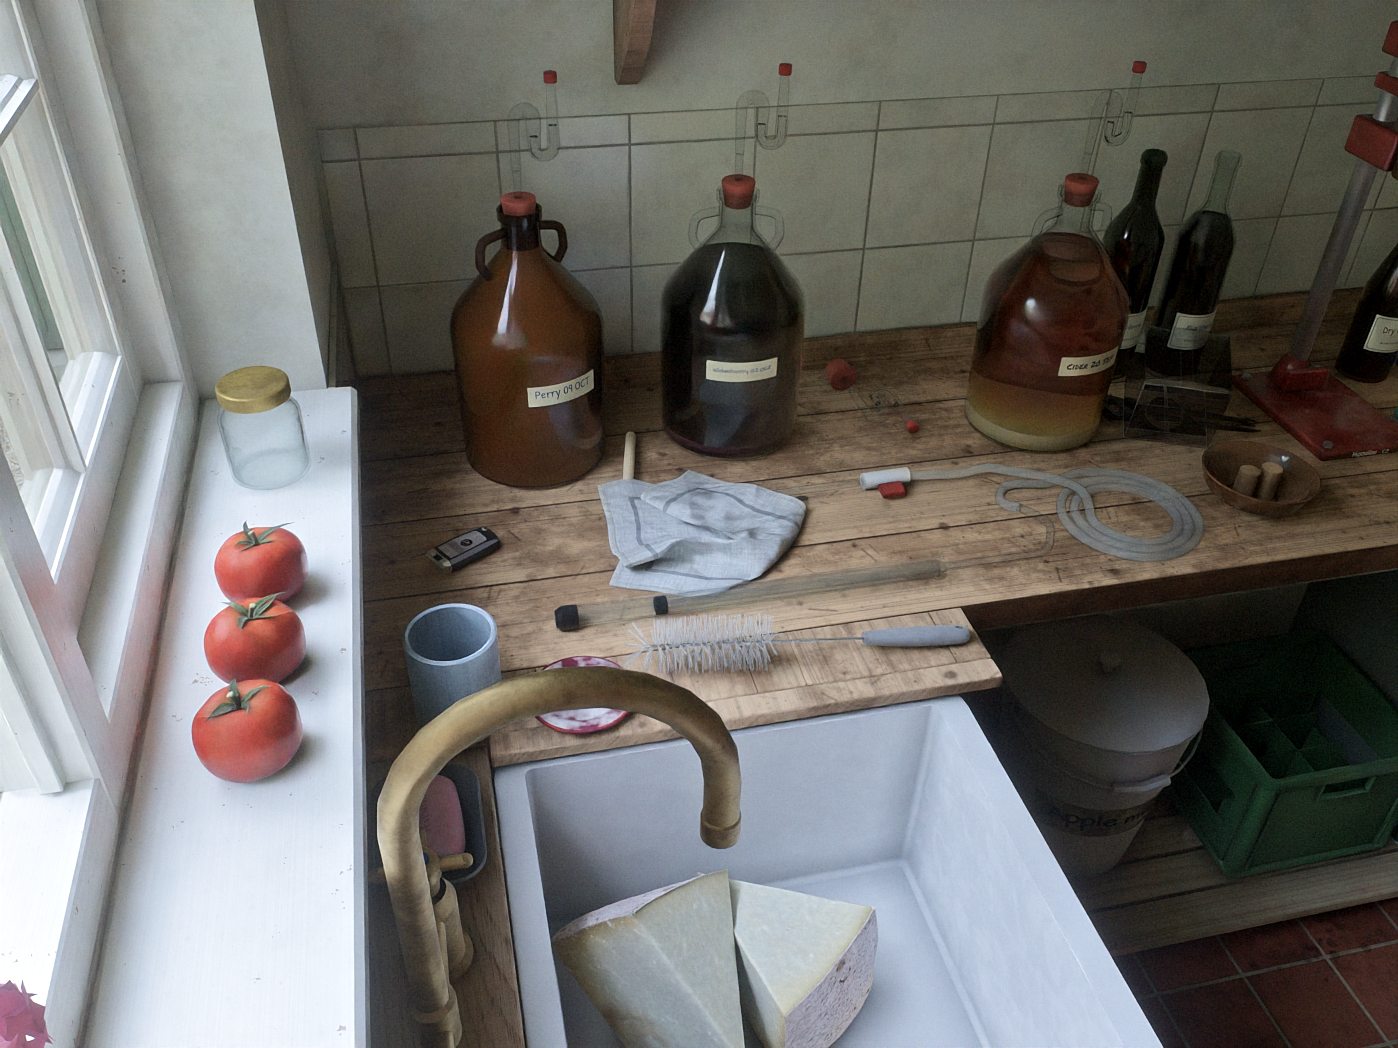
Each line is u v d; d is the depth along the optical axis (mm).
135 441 993
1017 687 1799
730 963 1053
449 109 1325
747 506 1348
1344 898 1926
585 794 1104
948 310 1625
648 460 1431
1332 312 1768
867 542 1312
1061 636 1879
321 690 831
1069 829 1855
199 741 739
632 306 1511
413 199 1367
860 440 1478
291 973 657
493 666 1034
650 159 1404
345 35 1256
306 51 1257
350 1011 640
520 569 1260
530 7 1282
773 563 1265
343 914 687
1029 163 1522
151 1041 623
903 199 1511
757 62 1374
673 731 1087
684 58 1352
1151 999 1874
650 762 1099
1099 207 1584
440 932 840
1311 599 2155
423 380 1489
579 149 1377
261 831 733
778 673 1144
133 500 927
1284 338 1725
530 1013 879
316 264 1217
